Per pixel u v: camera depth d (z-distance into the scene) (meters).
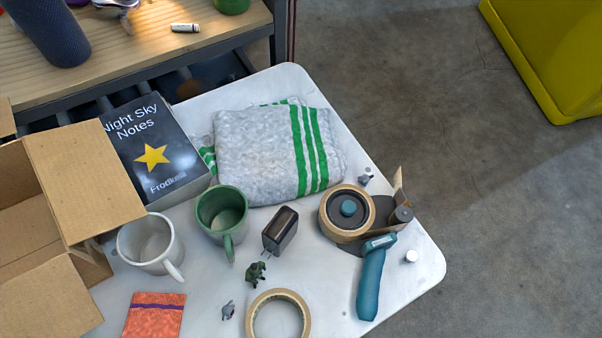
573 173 1.641
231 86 0.791
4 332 0.442
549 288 1.407
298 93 0.796
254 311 0.551
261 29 0.791
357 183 0.711
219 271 0.620
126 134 0.645
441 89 1.798
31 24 0.592
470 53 1.916
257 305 0.555
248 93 0.786
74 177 0.525
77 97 0.687
